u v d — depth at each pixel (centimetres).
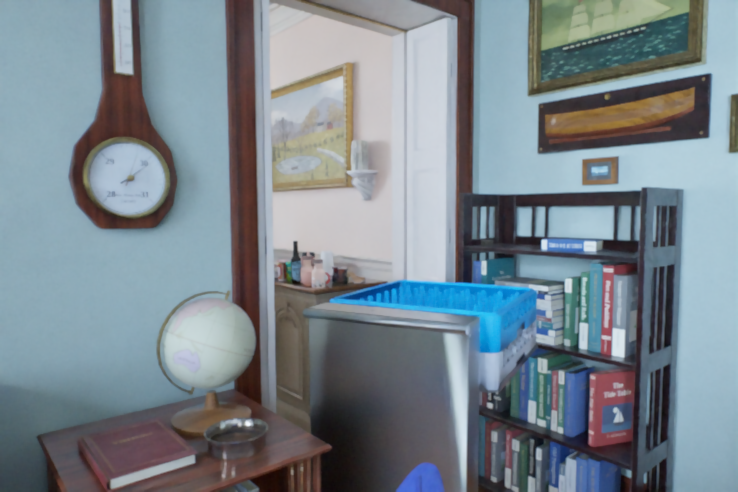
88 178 133.0
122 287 144.1
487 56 233.1
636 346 159.3
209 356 118.3
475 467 125.5
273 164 378.8
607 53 191.0
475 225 240.4
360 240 308.8
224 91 159.8
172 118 150.2
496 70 229.9
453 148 227.8
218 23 157.4
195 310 122.0
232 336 121.2
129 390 146.8
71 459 109.6
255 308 168.7
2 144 125.0
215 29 156.9
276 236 383.7
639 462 161.5
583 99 198.2
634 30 183.3
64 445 116.2
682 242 176.4
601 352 173.5
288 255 369.4
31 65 127.9
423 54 233.3
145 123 142.3
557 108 206.5
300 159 351.1
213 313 121.7
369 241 302.5
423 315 127.2
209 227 159.1
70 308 136.2
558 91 206.3
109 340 142.7
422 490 44.8
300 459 111.2
